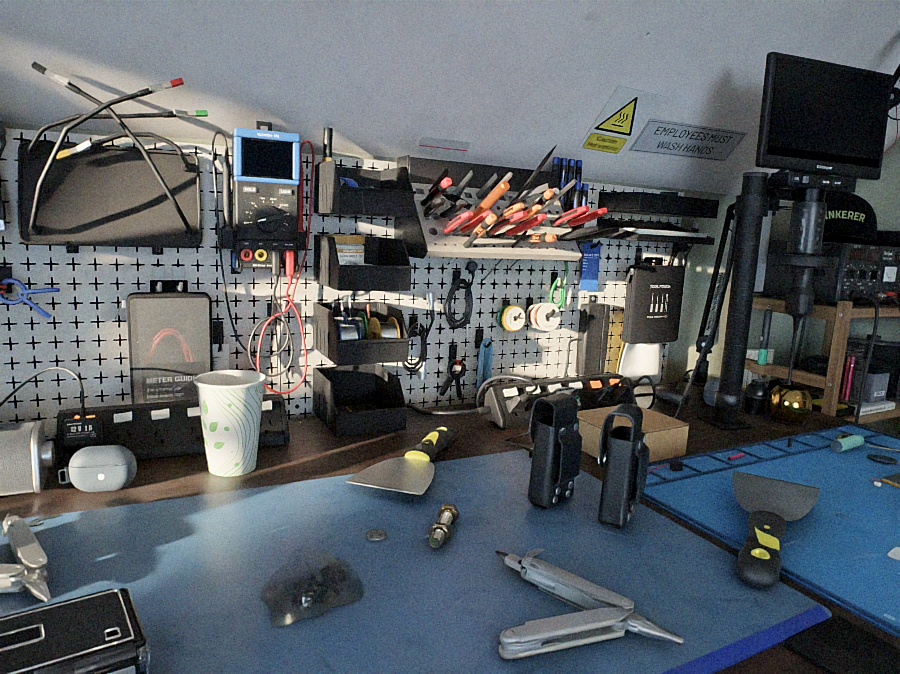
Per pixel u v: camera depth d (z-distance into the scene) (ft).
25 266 2.425
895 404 4.181
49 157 2.378
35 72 2.244
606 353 3.839
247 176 2.639
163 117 2.463
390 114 2.909
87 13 2.132
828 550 1.858
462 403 3.506
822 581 1.679
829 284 3.678
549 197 2.929
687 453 2.723
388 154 3.112
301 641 1.353
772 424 3.224
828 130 2.944
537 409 2.096
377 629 1.410
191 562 1.647
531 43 2.804
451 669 1.288
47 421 2.556
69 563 1.601
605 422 1.940
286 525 1.887
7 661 1.034
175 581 1.554
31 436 1.974
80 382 2.322
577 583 1.536
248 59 2.468
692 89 3.348
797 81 2.848
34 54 2.190
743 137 3.823
